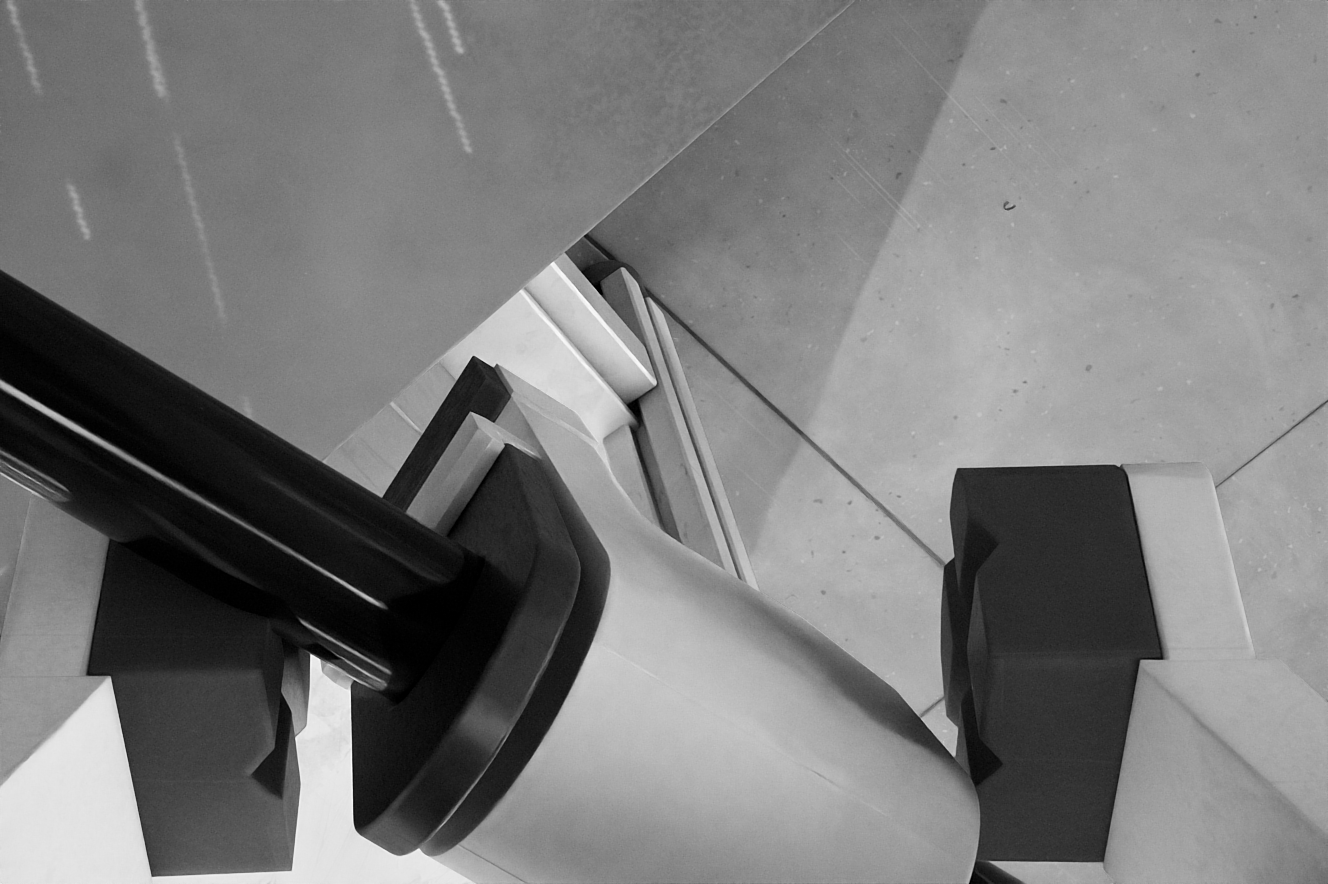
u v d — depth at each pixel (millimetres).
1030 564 154
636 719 143
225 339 515
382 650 151
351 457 1219
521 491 156
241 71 485
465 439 172
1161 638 150
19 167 488
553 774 142
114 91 483
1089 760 154
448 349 525
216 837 158
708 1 494
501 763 145
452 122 498
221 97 487
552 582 140
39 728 144
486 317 523
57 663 148
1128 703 151
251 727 151
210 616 151
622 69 499
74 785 148
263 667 149
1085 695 151
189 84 485
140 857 157
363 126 496
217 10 478
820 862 145
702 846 144
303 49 485
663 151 510
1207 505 157
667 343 1439
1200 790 147
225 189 498
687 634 147
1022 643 149
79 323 148
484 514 163
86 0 473
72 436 145
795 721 148
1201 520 156
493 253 515
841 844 146
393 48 488
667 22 495
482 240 513
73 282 502
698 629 148
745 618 159
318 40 485
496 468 168
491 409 193
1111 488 158
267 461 149
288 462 150
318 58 487
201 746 152
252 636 150
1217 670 148
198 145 492
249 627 150
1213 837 148
